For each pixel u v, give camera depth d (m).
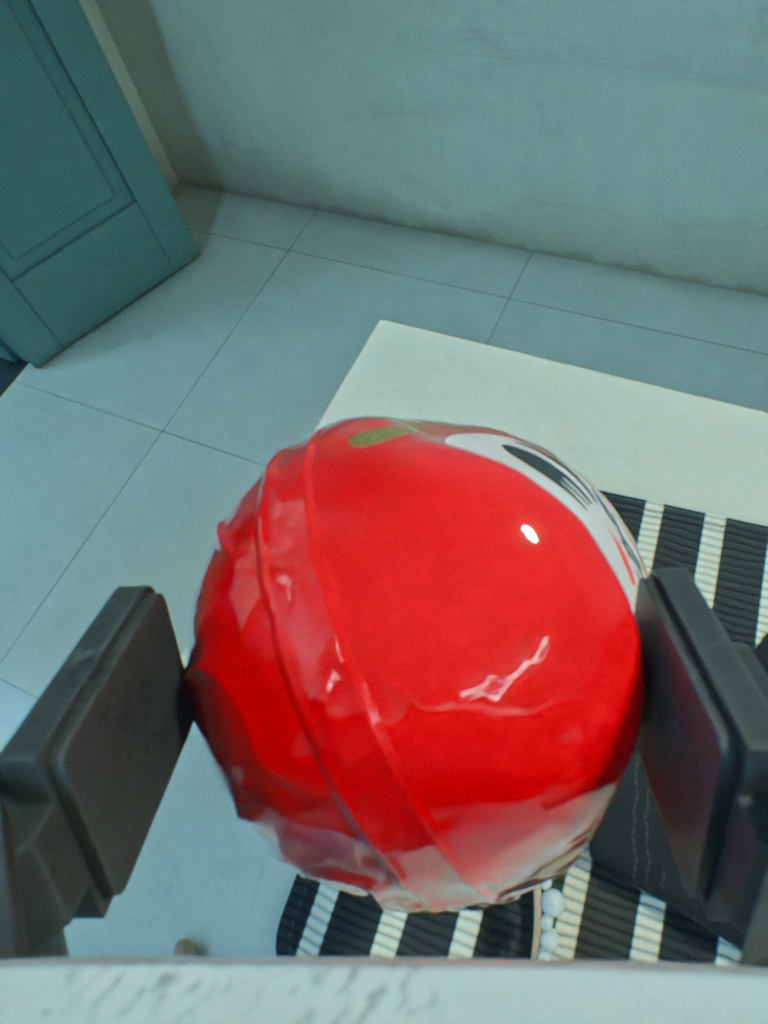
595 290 1.583
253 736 0.104
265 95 1.616
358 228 1.800
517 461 0.140
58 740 0.088
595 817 0.103
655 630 0.105
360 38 1.400
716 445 0.332
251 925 0.262
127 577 1.394
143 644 0.111
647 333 1.503
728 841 0.085
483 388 0.368
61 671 0.098
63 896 0.089
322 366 1.590
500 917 0.248
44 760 0.086
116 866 0.099
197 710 0.120
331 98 1.548
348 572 0.101
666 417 0.343
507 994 0.053
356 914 0.255
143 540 1.431
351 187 1.741
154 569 1.394
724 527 0.306
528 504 0.103
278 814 0.106
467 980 0.055
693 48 1.166
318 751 0.099
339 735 0.097
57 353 1.735
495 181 1.549
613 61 1.236
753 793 0.081
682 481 0.325
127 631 0.108
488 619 0.098
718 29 1.128
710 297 1.526
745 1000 0.052
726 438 0.333
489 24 1.272
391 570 0.100
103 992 0.056
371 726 0.096
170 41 1.602
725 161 1.300
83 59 1.373
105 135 1.487
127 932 0.267
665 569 0.111
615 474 0.332
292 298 1.710
